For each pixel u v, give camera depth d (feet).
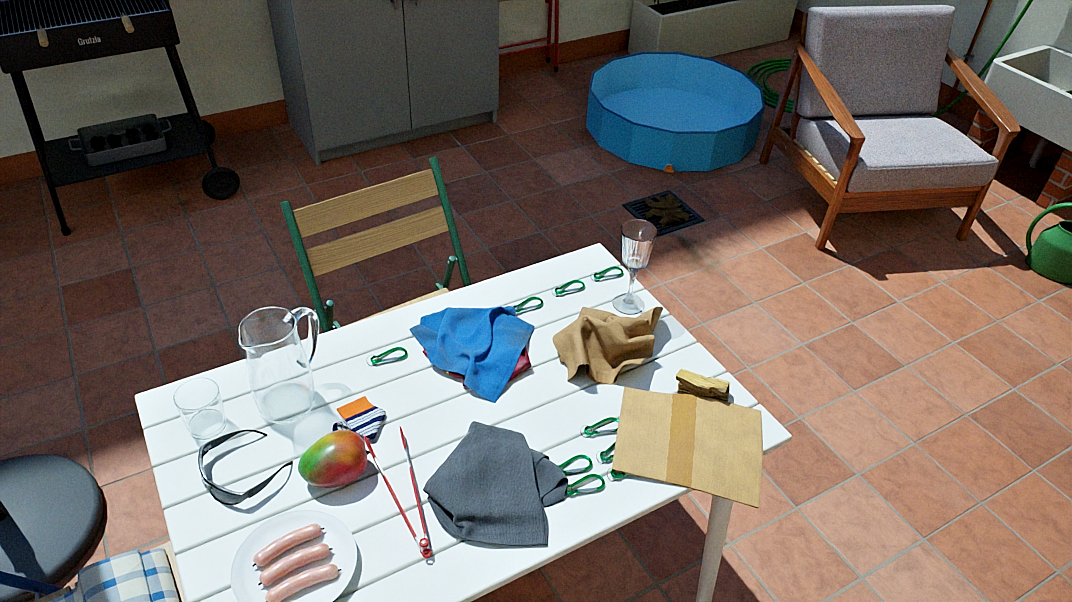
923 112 11.065
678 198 11.363
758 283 10.013
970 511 7.565
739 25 14.910
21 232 10.243
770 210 11.250
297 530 4.367
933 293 9.995
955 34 13.242
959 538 7.329
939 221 11.202
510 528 4.522
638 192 11.468
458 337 5.676
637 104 13.445
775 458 7.950
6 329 8.910
